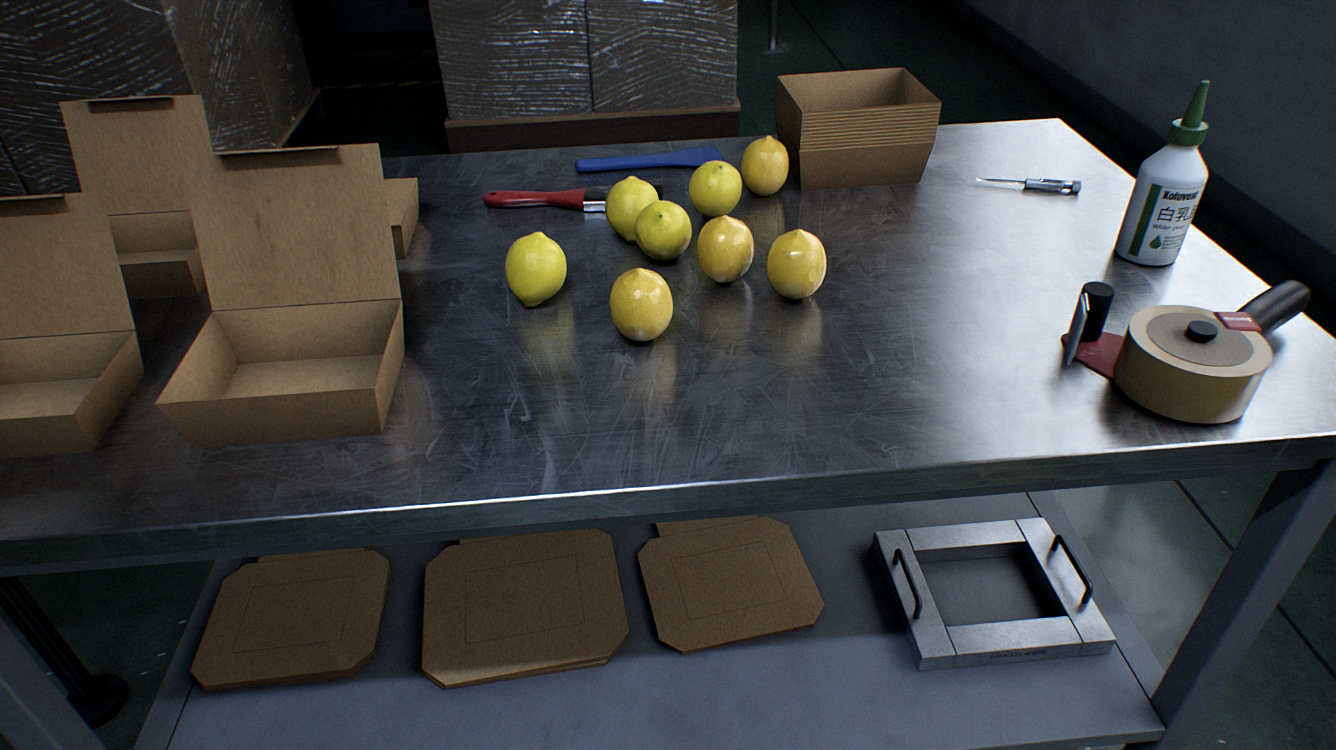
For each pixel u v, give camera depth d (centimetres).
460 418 73.3
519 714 103.5
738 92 360.9
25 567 69.0
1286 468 75.2
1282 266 236.5
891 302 86.2
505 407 74.3
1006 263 91.9
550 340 82.4
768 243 96.8
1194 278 88.4
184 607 152.4
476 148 313.6
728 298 87.6
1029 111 334.9
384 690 106.5
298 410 69.0
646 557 121.6
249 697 106.2
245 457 70.0
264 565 121.2
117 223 96.9
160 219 97.1
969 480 68.5
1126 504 166.6
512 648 109.1
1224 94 256.0
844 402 73.7
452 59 295.8
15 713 79.0
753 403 73.9
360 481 67.4
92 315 76.6
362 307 78.7
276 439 71.1
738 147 119.2
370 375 78.5
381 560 121.3
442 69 297.6
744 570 119.3
